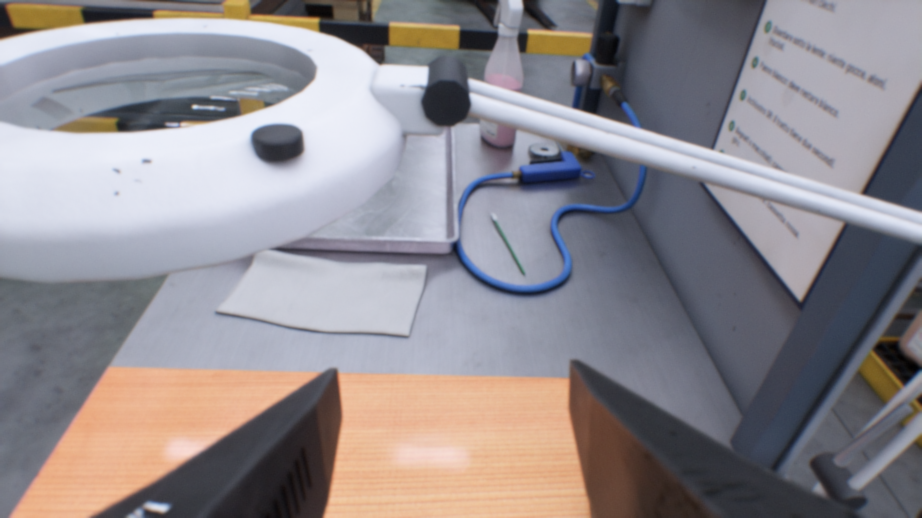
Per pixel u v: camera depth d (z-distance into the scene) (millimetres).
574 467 489
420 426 516
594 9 6592
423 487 465
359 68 231
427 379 563
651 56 822
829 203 247
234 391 536
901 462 1557
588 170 989
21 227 145
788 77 476
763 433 471
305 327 614
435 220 817
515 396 552
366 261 727
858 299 384
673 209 730
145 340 589
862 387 1787
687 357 615
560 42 1928
